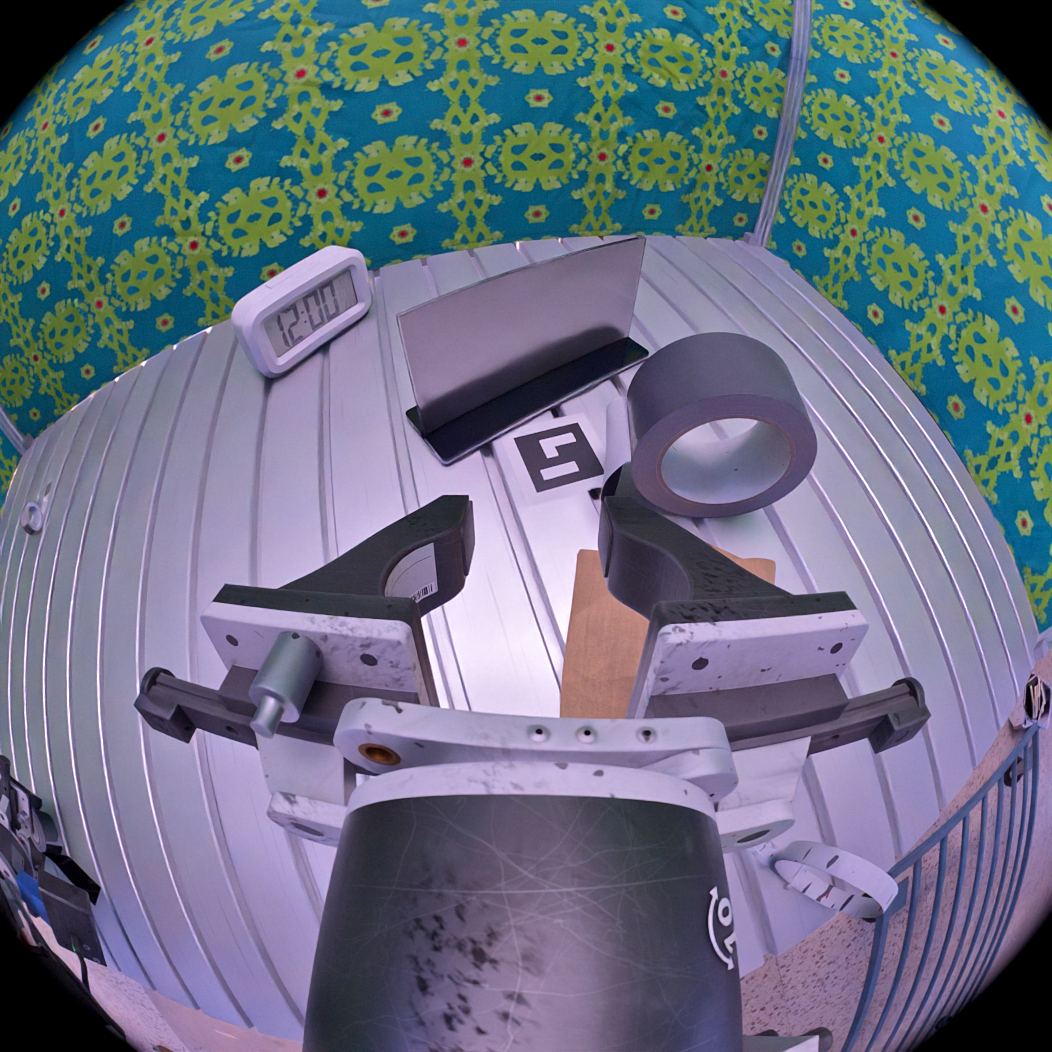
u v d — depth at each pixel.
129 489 0.296
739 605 0.070
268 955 0.132
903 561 0.268
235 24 0.103
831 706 0.063
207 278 0.368
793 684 0.069
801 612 0.067
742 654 0.065
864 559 0.263
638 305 0.408
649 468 0.243
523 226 0.467
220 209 0.305
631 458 0.239
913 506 0.293
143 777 0.176
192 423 0.334
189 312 0.390
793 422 0.195
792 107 0.303
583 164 0.404
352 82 0.242
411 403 0.333
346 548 0.269
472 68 0.266
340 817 0.052
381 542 0.109
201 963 0.103
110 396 0.376
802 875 0.156
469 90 0.291
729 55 0.252
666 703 0.069
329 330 0.366
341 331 0.382
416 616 0.073
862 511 0.285
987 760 0.693
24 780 0.127
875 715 0.063
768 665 0.067
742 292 0.444
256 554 0.277
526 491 0.290
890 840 0.154
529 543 0.272
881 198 0.286
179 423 0.335
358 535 0.274
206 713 0.067
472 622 0.246
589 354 0.350
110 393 0.385
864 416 0.342
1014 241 0.125
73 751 0.170
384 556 0.103
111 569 0.255
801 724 0.065
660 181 0.438
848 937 0.512
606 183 0.432
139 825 0.155
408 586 0.110
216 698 0.070
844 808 0.176
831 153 0.313
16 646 0.199
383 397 0.337
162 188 0.239
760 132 0.364
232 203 0.307
